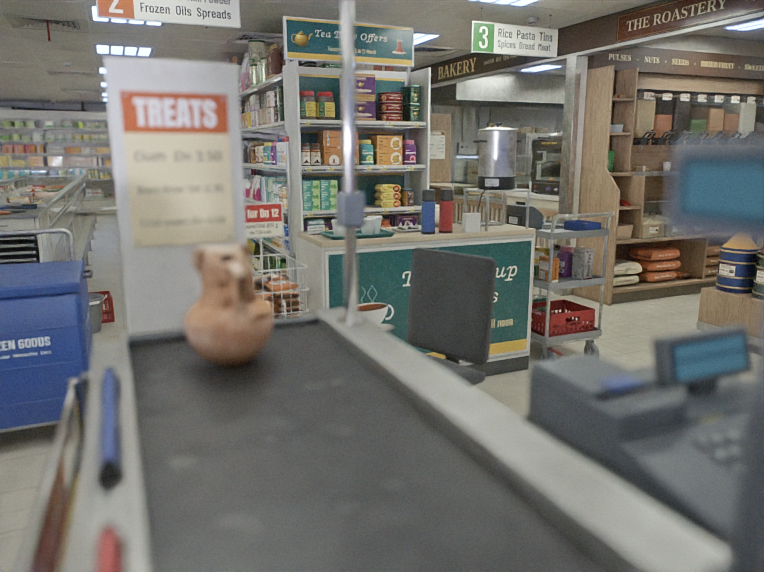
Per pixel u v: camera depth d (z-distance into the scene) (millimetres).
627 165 5342
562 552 672
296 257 4582
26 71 8148
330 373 1220
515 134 3439
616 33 4779
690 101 5449
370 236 3166
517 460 822
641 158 5685
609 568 646
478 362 2412
